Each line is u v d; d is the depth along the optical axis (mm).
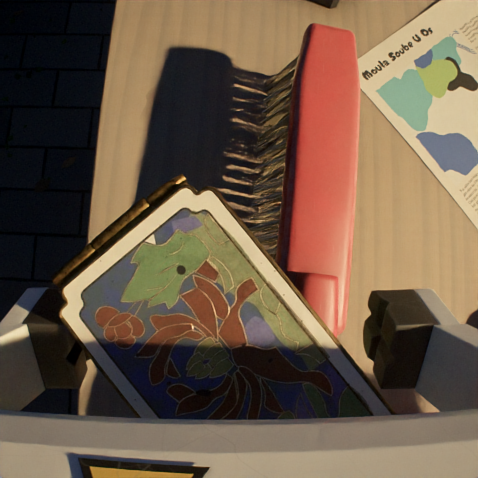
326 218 192
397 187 265
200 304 79
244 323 79
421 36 284
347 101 204
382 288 254
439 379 83
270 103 258
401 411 245
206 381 79
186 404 79
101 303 80
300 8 277
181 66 262
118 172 249
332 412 78
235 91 263
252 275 79
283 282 79
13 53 1078
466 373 76
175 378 79
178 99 259
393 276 256
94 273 80
